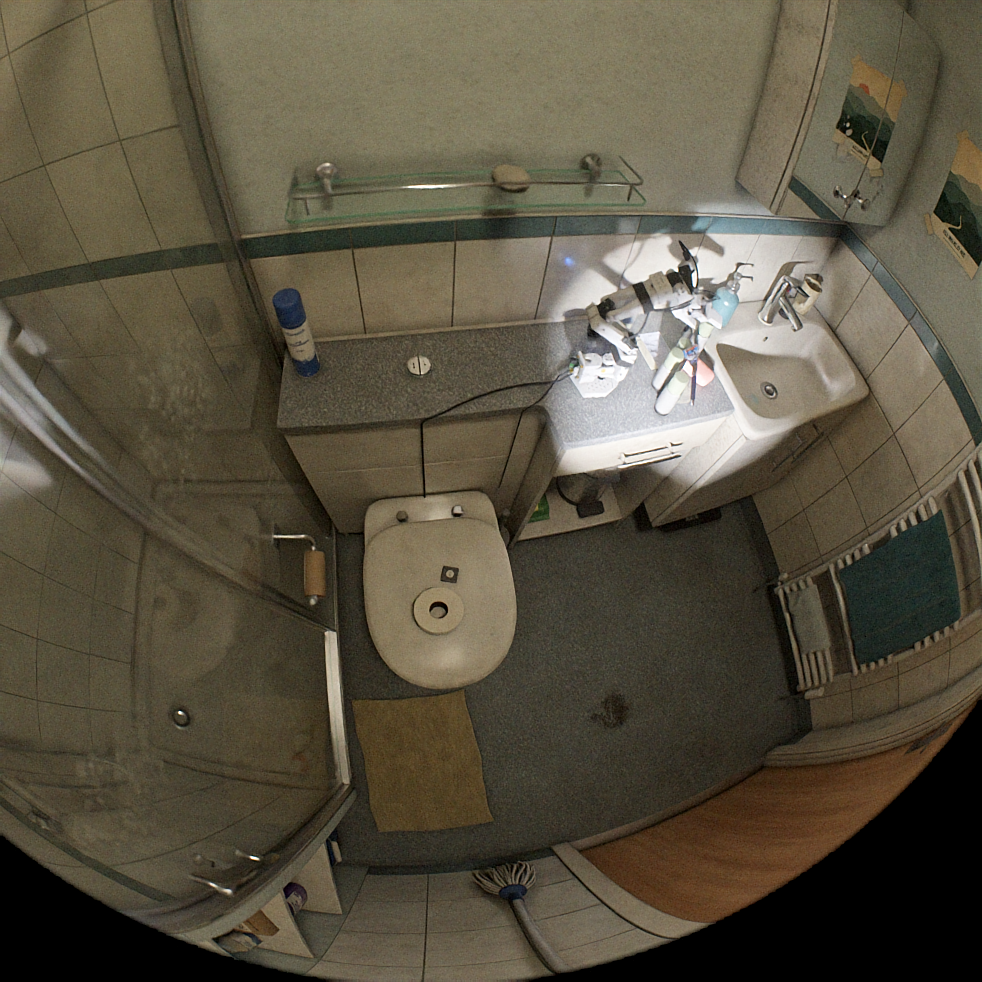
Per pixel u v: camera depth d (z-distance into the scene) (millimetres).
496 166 729
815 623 800
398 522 1145
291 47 575
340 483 1108
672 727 890
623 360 846
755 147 720
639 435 857
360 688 1098
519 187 676
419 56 612
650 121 713
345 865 553
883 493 739
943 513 470
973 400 435
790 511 1163
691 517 1448
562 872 405
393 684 1113
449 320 1031
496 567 1007
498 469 1138
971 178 389
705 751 774
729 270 1007
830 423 928
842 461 943
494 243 885
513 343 1017
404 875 498
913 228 648
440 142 724
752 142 726
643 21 573
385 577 992
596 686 1063
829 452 1009
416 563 1017
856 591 673
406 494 1196
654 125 719
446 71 634
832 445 999
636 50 613
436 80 644
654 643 1142
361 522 1340
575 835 626
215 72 580
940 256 560
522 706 1041
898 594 496
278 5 523
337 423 874
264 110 643
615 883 269
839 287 976
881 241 782
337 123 679
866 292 862
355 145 711
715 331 1023
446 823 717
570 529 1399
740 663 1002
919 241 633
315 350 931
